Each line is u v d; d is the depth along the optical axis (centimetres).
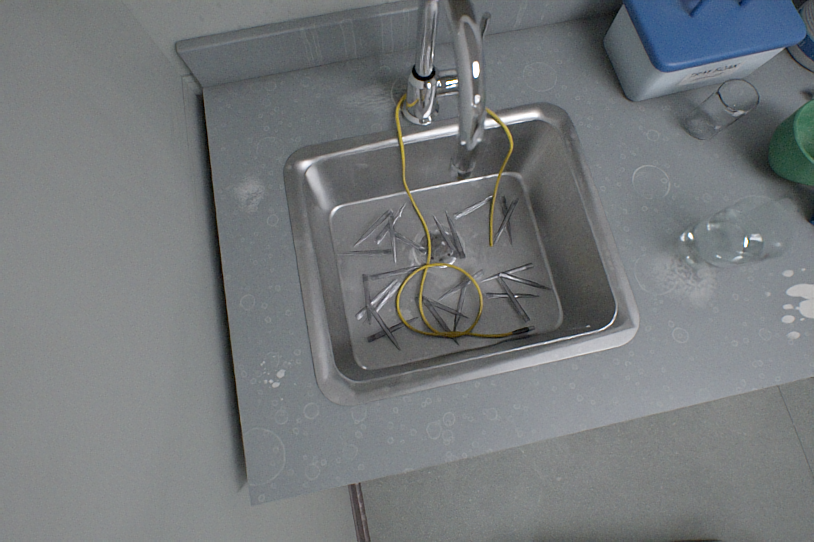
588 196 55.5
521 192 72.2
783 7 52.2
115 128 40.1
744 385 49.9
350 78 60.2
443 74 52.6
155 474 35.3
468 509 127.3
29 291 26.6
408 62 60.8
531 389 49.9
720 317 51.8
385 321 67.0
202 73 57.2
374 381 50.0
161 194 46.6
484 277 68.7
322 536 82.6
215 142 57.9
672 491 128.1
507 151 66.0
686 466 129.8
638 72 55.1
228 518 46.3
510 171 72.7
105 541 28.4
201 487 42.1
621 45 57.1
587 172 56.3
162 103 51.5
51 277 28.6
